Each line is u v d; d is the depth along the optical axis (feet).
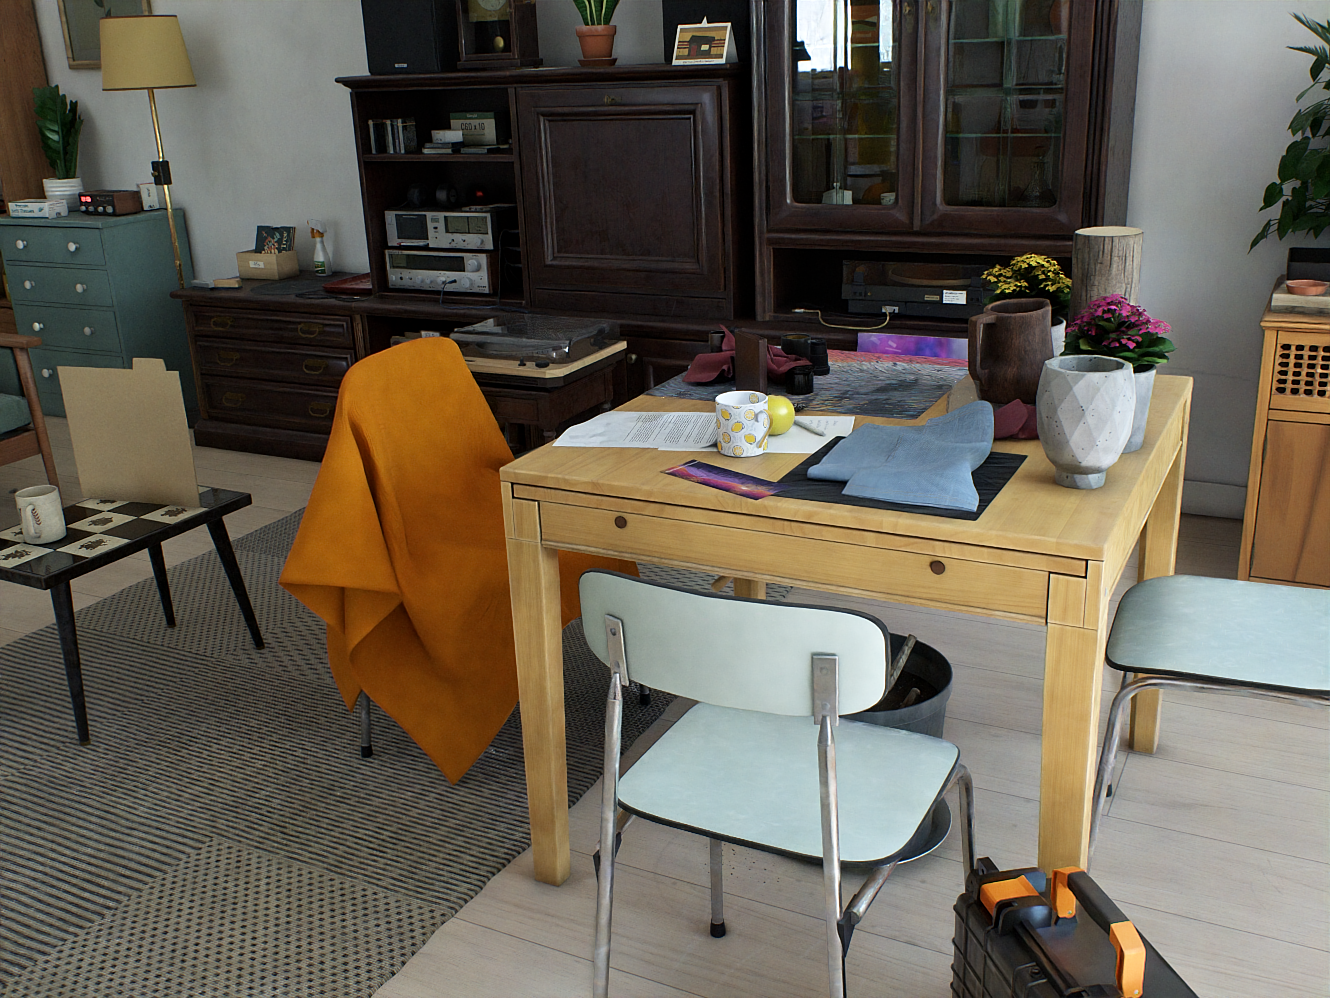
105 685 9.917
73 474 15.198
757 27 11.581
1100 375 5.664
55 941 7.025
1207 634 6.594
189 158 17.011
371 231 14.248
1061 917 5.238
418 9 13.425
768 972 6.586
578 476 6.402
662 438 6.948
